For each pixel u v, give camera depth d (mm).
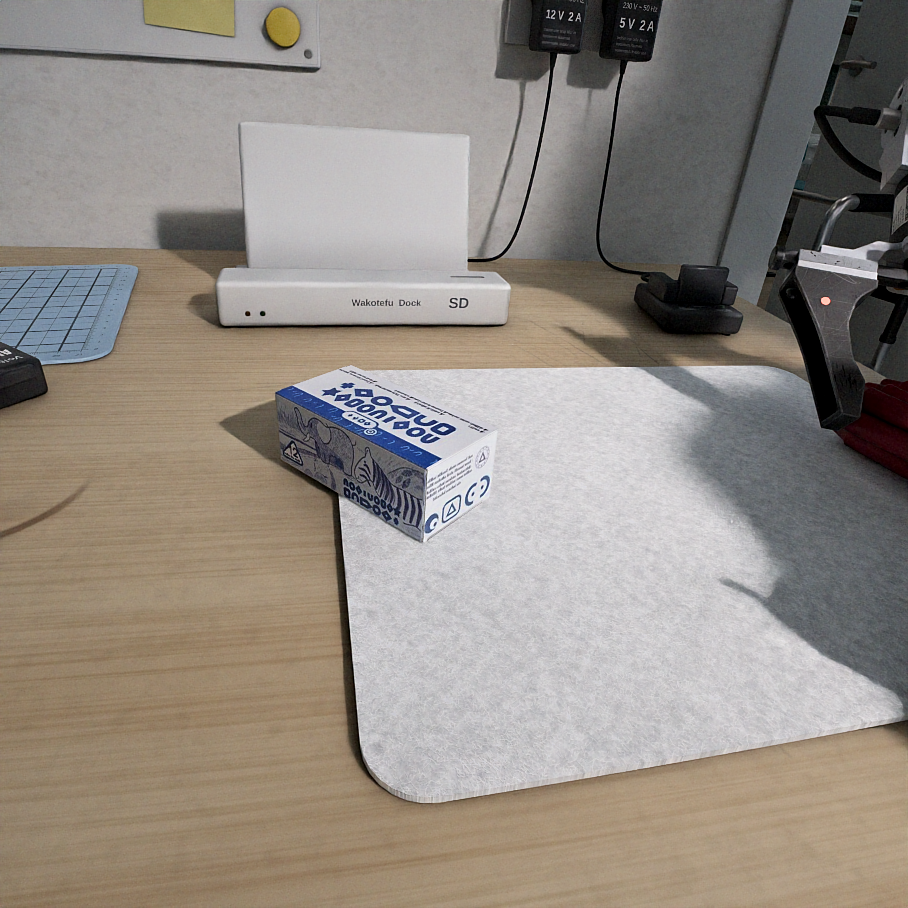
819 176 1913
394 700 180
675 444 328
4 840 142
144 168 593
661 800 163
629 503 277
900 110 348
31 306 437
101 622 201
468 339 450
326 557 237
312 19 547
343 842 148
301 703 181
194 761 163
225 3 529
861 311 1778
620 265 685
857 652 209
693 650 205
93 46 529
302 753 167
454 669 191
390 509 247
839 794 167
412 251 510
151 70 554
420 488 230
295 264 493
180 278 528
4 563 220
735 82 646
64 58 537
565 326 491
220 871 141
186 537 240
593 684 190
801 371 445
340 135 472
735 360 454
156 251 599
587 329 489
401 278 452
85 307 443
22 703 173
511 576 230
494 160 646
